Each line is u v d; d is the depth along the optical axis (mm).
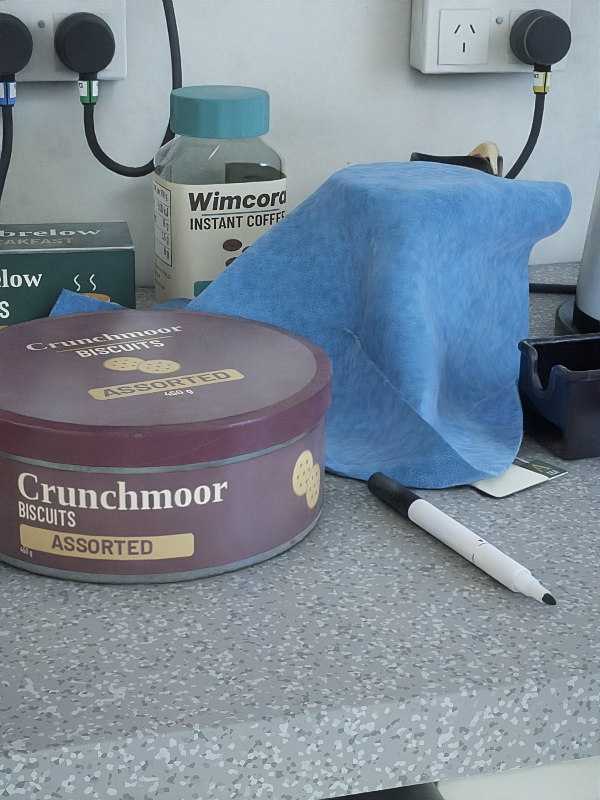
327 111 1114
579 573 674
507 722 584
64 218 1086
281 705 562
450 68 1093
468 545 677
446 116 1142
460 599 647
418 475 757
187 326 770
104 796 544
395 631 619
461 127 1148
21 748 532
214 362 715
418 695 571
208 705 561
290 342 748
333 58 1101
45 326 766
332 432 823
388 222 841
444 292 862
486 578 667
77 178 1078
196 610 633
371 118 1125
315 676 583
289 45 1089
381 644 608
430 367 805
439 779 585
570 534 713
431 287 850
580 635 619
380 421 809
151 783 548
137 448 627
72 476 636
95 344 738
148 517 642
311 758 564
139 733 542
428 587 658
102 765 539
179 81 1024
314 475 699
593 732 599
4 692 567
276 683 578
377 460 777
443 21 1077
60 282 917
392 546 697
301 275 874
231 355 726
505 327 925
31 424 632
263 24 1078
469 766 587
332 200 873
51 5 998
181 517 645
